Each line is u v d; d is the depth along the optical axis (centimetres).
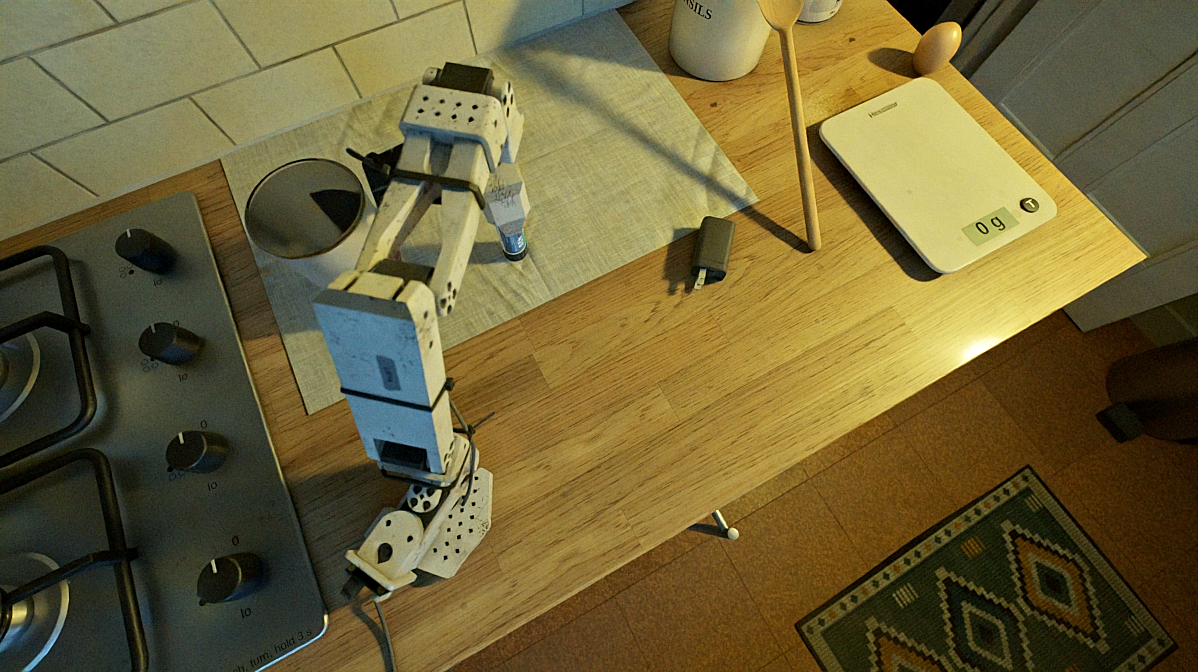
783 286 50.4
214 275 49.7
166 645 39.0
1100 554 124.9
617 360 47.6
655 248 51.6
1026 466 132.0
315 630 39.4
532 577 41.3
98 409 45.1
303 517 42.7
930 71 58.3
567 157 55.4
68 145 47.3
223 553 41.2
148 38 43.2
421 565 40.1
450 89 28.2
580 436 45.2
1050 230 52.8
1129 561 125.0
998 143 56.6
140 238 47.5
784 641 118.5
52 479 43.1
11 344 46.1
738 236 52.3
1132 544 126.3
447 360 47.5
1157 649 118.0
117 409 45.1
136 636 37.8
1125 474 132.0
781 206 53.6
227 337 47.5
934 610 120.4
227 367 46.5
